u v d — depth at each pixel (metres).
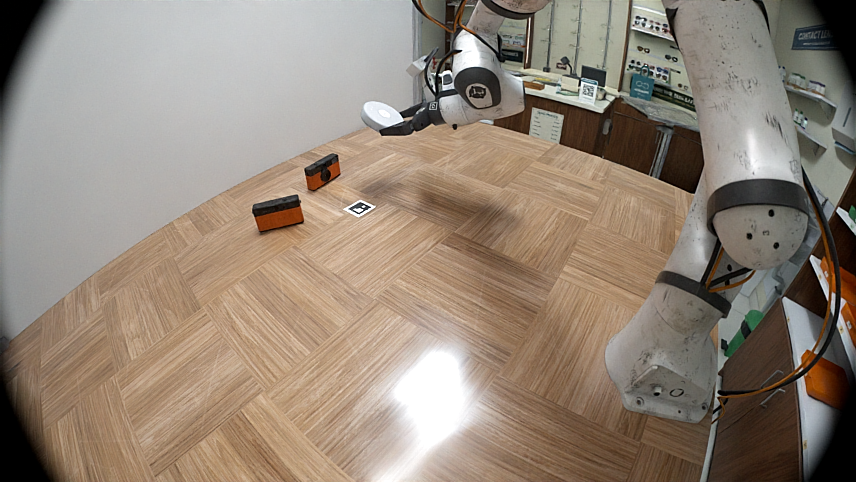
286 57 0.861
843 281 0.518
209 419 0.349
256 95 0.839
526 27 3.082
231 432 0.341
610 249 0.662
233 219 0.754
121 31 0.416
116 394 0.333
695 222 0.305
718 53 0.171
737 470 0.578
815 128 0.946
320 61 0.969
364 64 1.125
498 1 0.392
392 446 0.354
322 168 0.853
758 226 0.158
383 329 0.506
